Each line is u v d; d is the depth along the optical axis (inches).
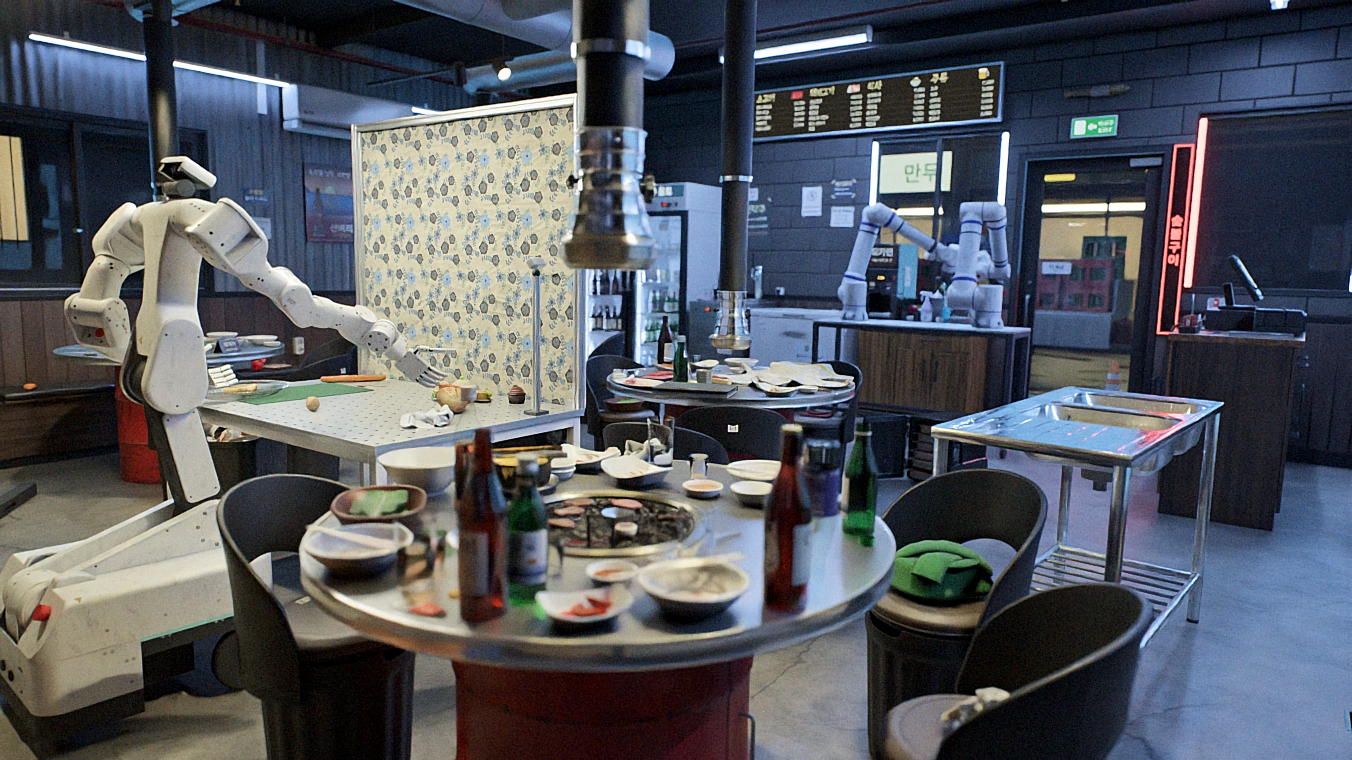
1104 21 225.71
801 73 292.36
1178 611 120.91
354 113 253.50
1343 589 130.85
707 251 312.29
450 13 164.51
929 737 55.75
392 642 46.76
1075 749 47.57
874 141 281.88
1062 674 46.22
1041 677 60.45
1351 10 206.41
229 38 231.60
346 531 57.19
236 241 87.85
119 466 192.02
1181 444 105.64
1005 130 257.47
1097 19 224.07
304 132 249.55
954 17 223.92
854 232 287.93
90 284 92.51
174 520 92.37
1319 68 211.01
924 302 259.72
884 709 79.65
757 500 69.96
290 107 241.65
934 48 256.29
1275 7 199.44
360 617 48.16
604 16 58.21
